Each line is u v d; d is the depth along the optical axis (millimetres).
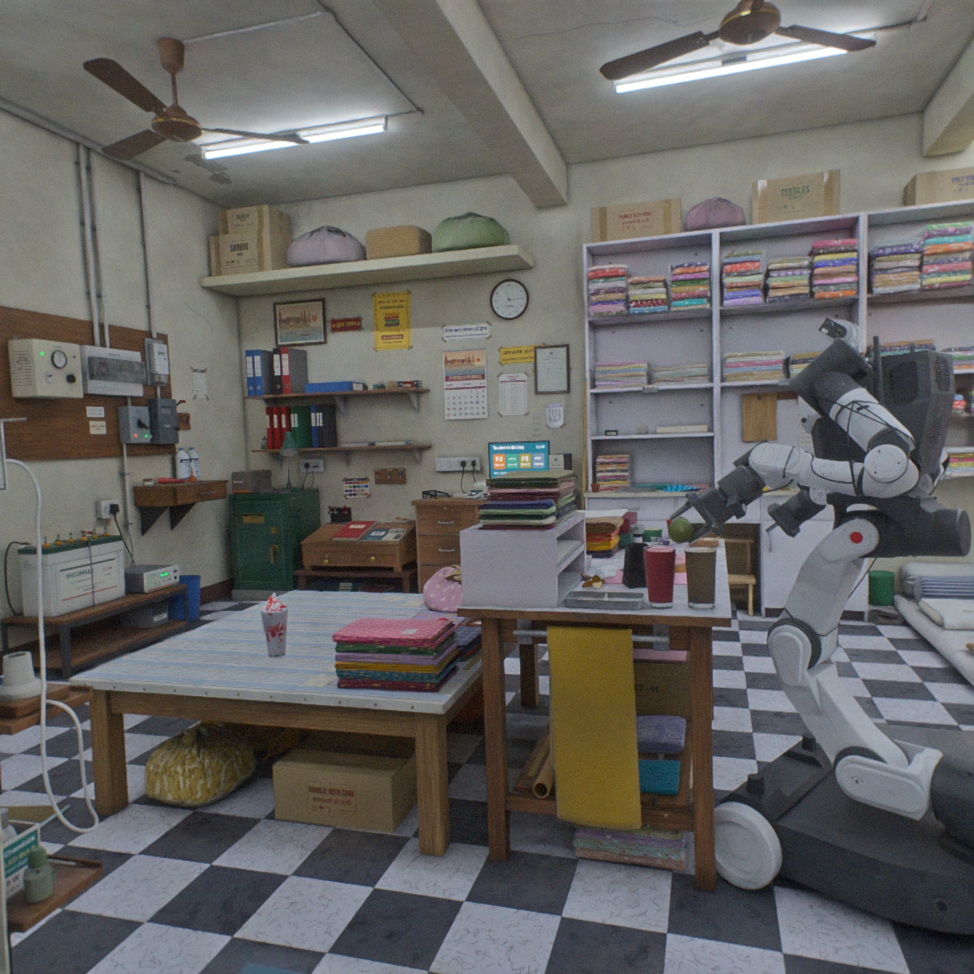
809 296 4637
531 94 4083
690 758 2237
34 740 3088
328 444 5689
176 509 5187
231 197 5618
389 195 5547
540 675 3645
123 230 4849
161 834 2302
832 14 3431
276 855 2157
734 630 4335
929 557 4724
